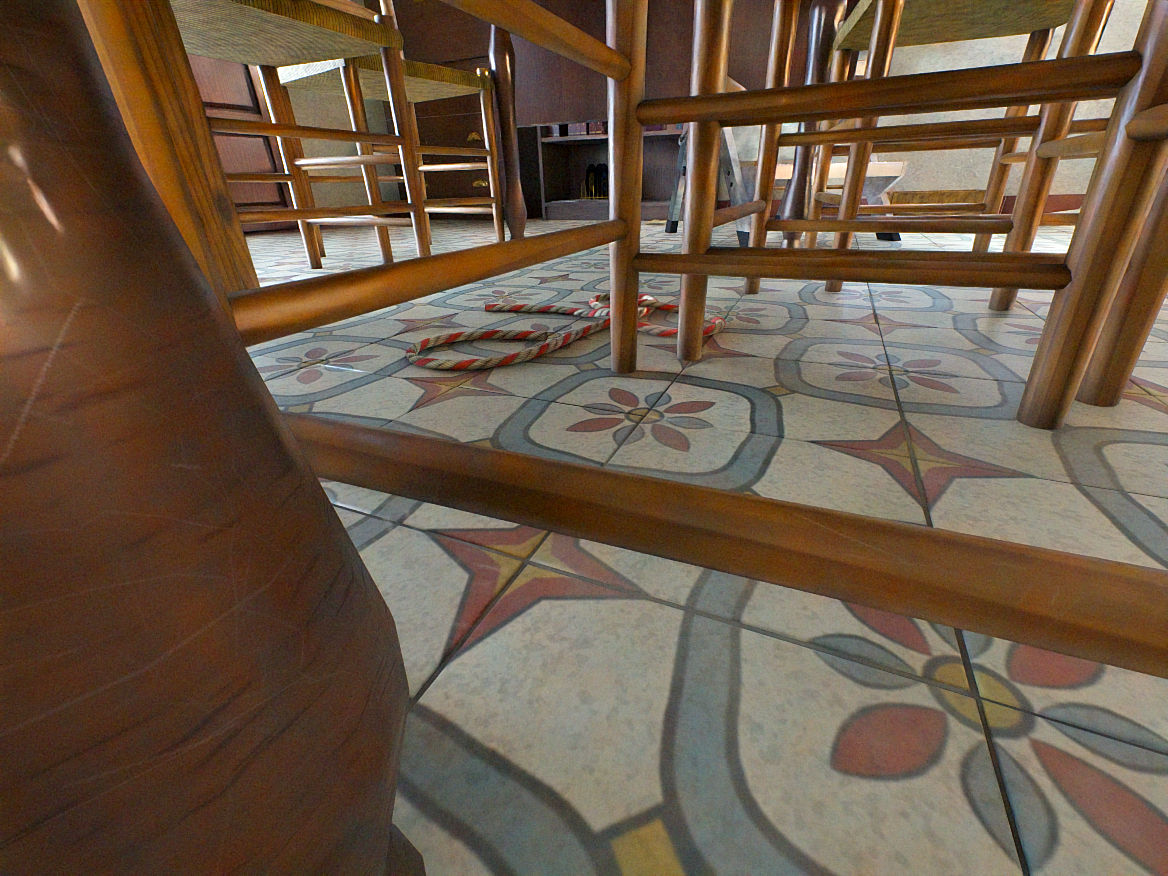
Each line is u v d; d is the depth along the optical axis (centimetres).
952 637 21.8
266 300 16.7
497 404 45.8
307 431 14.2
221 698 5.7
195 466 5.4
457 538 28.6
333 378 53.0
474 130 267.4
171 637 5.2
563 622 22.9
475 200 141.8
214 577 5.6
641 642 21.8
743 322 70.4
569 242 35.6
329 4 133.9
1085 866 14.7
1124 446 36.5
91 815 5.0
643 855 15.0
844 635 21.9
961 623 9.1
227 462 5.8
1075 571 8.5
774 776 16.9
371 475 13.3
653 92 132.4
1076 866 14.7
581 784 16.7
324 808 6.9
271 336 17.1
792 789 16.5
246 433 6.1
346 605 7.6
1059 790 16.4
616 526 11.0
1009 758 17.3
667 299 85.3
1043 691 19.5
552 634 22.3
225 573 5.7
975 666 20.5
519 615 23.3
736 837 15.3
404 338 66.5
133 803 5.2
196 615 5.4
